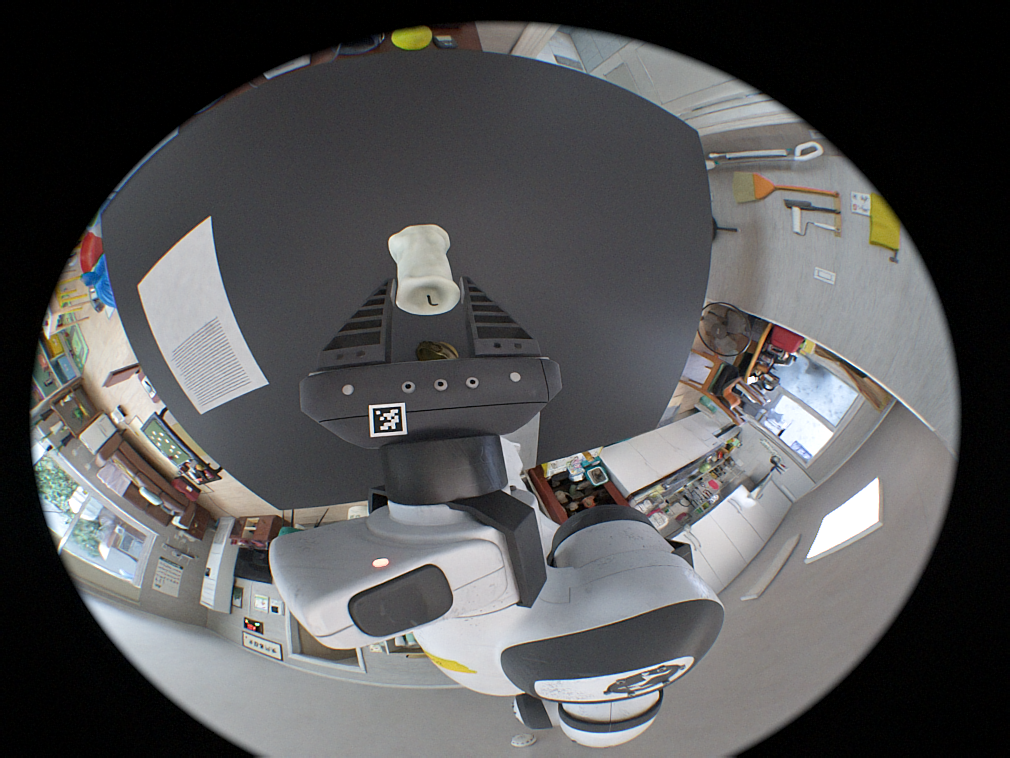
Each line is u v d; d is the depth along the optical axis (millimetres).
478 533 68
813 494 777
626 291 372
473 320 125
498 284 320
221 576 903
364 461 511
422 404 99
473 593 56
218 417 288
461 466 84
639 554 87
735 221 380
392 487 85
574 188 203
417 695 478
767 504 1315
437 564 52
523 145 128
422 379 102
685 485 1900
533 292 343
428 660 914
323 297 252
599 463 2068
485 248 272
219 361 226
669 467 1839
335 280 241
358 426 91
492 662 51
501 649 52
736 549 1107
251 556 1395
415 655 850
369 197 161
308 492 537
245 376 273
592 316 401
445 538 65
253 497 1583
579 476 1976
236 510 1645
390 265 254
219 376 242
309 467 473
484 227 245
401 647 994
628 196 211
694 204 202
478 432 104
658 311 422
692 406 2601
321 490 545
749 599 454
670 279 362
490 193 201
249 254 141
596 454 2030
